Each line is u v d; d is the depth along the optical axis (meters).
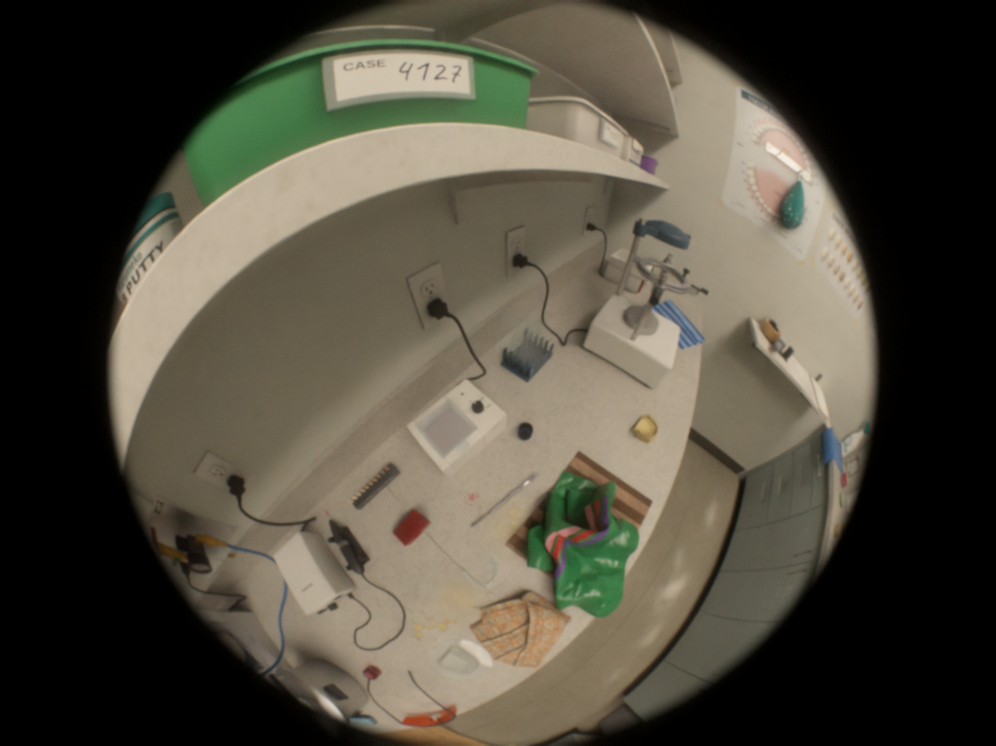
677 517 0.887
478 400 0.420
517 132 0.054
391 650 0.165
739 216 0.368
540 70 0.163
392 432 0.464
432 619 0.229
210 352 0.121
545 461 0.423
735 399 0.789
